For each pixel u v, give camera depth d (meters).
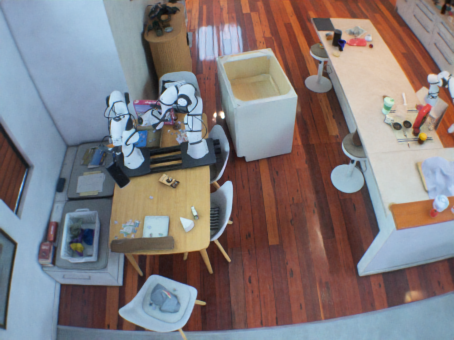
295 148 4.186
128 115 2.585
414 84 4.858
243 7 6.281
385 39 5.590
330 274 3.258
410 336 2.789
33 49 2.712
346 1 6.449
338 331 2.911
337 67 3.681
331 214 3.648
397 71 3.649
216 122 4.482
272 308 3.093
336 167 3.986
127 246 2.651
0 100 2.442
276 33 5.673
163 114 2.774
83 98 3.286
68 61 2.897
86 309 3.096
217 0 6.515
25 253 2.693
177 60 3.976
